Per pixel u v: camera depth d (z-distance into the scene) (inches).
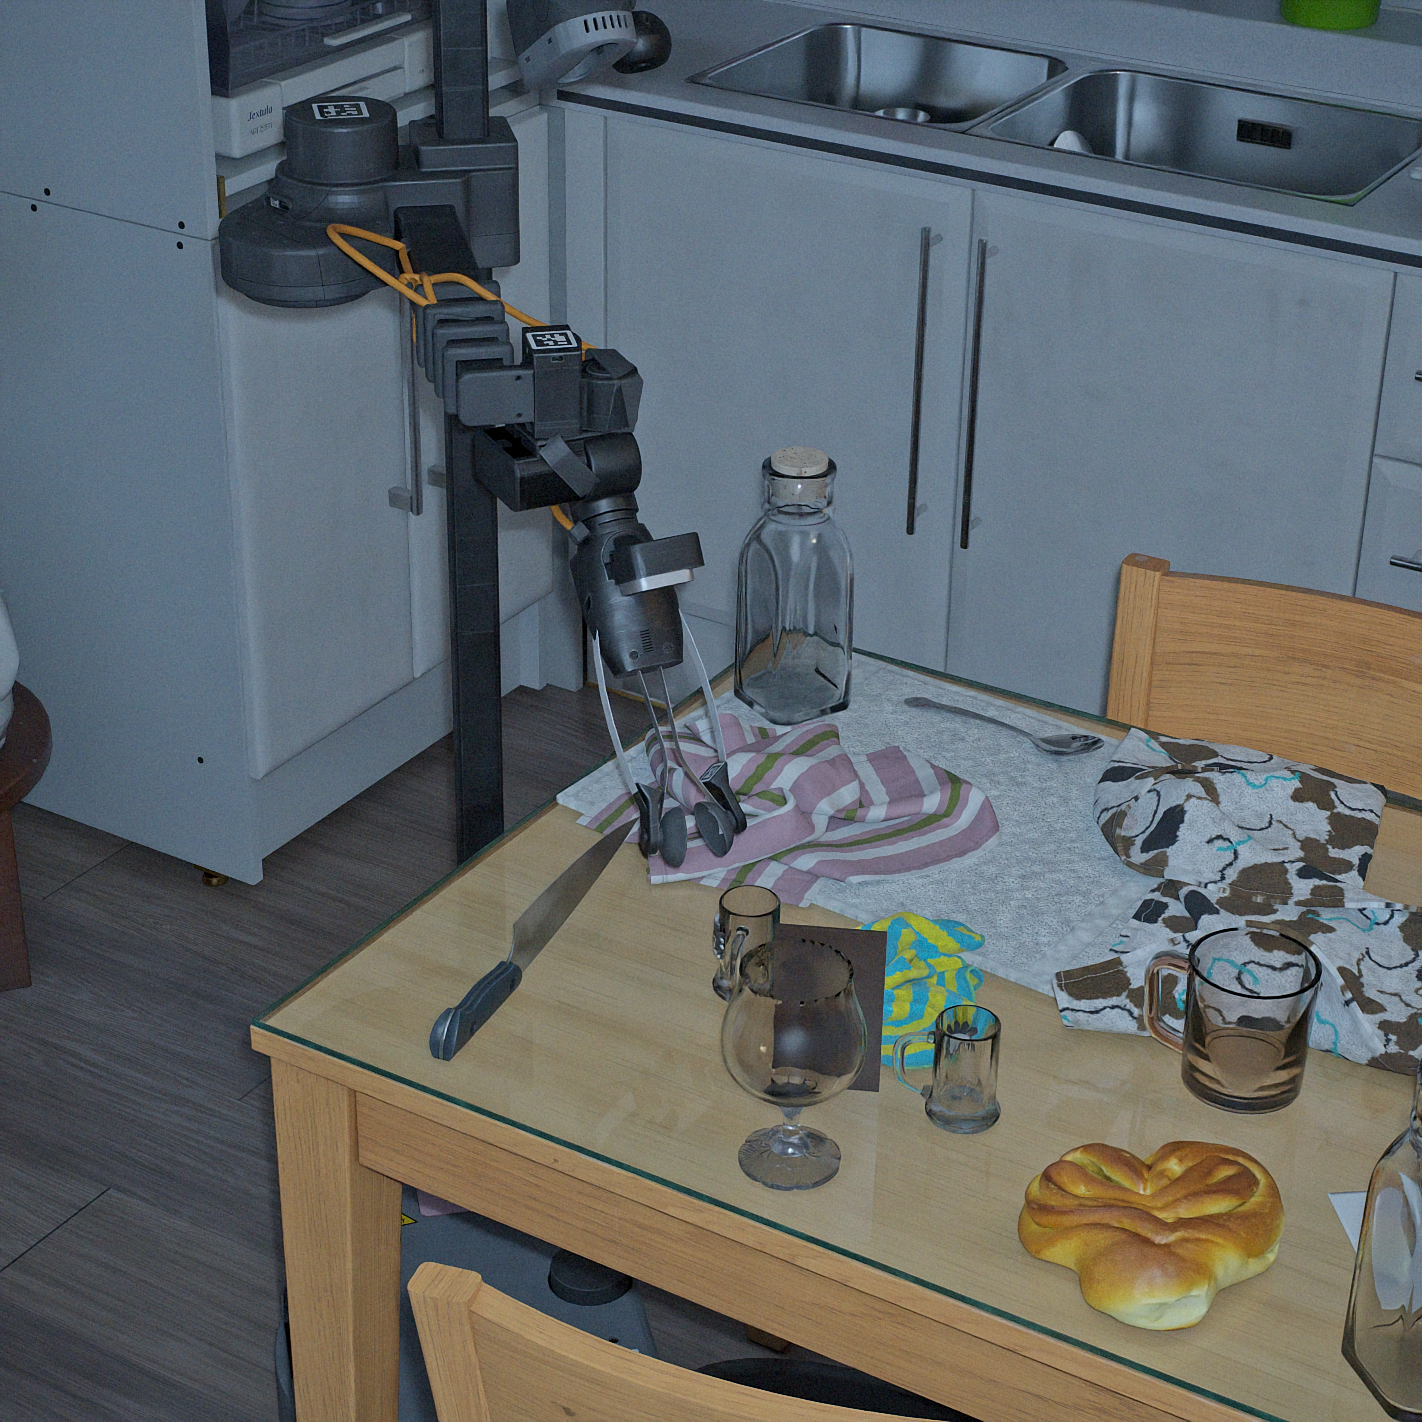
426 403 135.62
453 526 92.61
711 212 136.84
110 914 134.27
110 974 129.85
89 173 122.54
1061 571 134.48
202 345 123.03
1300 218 121.07
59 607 134.50
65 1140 118.95
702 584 146.00
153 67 118.29
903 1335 68.74
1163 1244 65.65
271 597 129.14
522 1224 74.36
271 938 132.68
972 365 130.82
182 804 135.43
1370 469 124.87
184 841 136.40
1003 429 133.10
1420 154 128.97
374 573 135.55
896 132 130.86
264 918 134.17
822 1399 79.36
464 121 86.49
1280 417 125.49
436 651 141.82
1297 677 91.04
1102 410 129.98
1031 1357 65.98
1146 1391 64.55
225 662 130.05
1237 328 124.90
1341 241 120.36
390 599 137.24
